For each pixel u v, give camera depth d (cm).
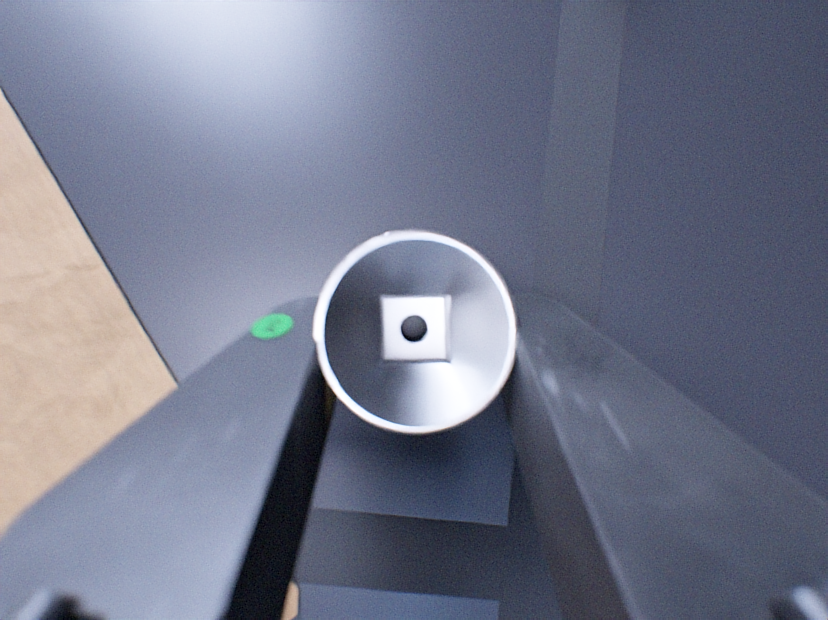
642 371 7.0
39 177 12.8
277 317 8.8
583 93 13.9
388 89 13.6
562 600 5.7
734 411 13.4
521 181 13.6
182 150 13.2
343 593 12.6
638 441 5.7
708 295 13.6
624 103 14.0
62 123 13.1
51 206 12.7
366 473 12.8
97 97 13.2
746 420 13.4
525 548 12.8
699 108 14.1
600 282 13.5
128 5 13.5
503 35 13.9
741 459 5.4
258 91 13.4
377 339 8.8
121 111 13.2
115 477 5.3
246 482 5.2
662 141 13.9
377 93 13.6
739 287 13.7
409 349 10.1
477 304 8.6
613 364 7.2
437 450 13.0
